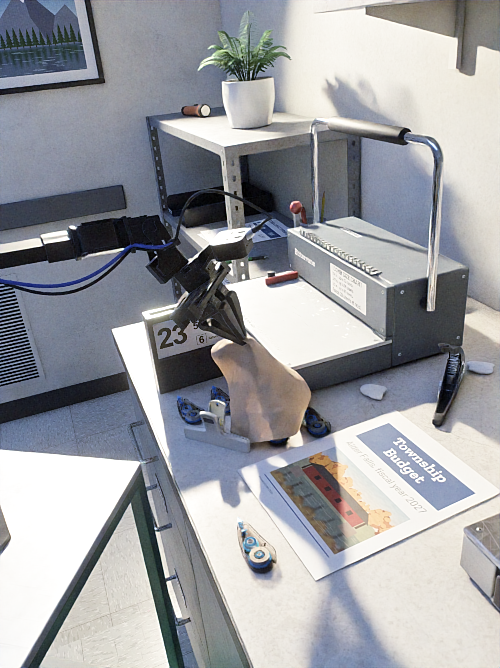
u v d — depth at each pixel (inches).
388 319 38.57
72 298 98.39
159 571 42.98
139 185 94.88
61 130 87.44
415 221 55.12
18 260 28.46
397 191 56.70
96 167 91.36
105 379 106.52
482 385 37.99
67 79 84.63
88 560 32.54
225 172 57.09
